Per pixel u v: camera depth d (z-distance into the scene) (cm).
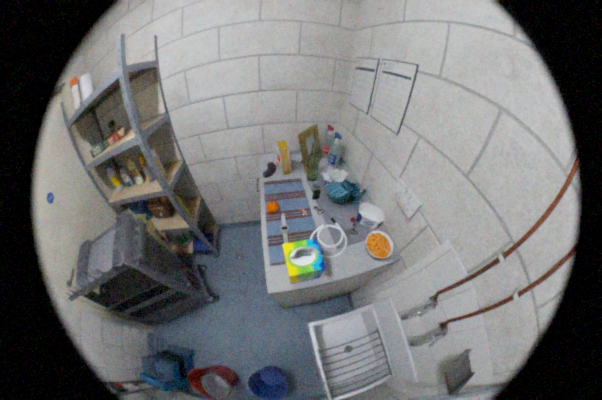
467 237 28.4
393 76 44.9
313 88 81.6
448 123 30.3
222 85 67.0
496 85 10.2
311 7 41.1
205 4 24.1
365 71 60.4
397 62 39.6
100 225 49.5
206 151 94.6
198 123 78.6
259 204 146.3
